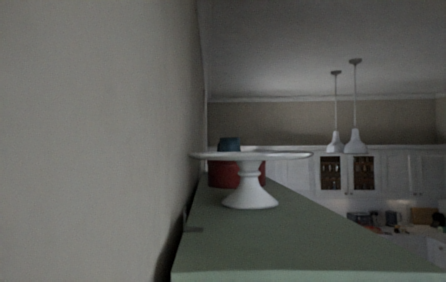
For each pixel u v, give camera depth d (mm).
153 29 370
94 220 177
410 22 2277
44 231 127
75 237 154
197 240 438
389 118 5378
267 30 2296
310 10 1997
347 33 2421
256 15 2040
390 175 5026
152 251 348
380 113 5373
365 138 5360
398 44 2742
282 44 2609
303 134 5322
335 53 2913
